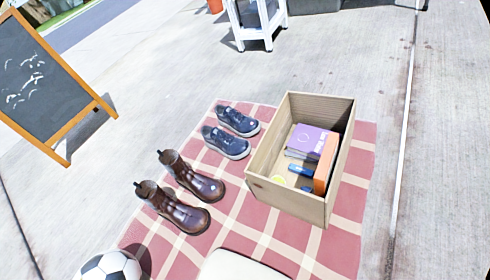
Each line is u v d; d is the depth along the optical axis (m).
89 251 0.932
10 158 1.868
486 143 0.684
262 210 0.789
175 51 2.187
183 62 1.931
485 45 0.942
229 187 0.901
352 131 0.797
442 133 0.756
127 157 1.284
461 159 0.681
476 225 0.563
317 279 0.600
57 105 1.373
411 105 0.872
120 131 1.512
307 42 1.455
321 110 0.838
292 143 0.860
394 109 0.886
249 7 1.540
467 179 0.640
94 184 1.223
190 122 1.299
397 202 0.667
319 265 0.620
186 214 0.813
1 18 1.131
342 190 0.735
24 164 1.692
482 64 0.883
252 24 1.511
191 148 1.129
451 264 0.534
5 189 1.552
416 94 0.898
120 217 0.999
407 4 1.363
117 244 0.895
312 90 1.126
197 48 2.039
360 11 1.497
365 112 0.925
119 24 4.351
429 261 0.553
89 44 4.045
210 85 1.504
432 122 0.795
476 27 1.034
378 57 1.125
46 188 1.363
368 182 0.723
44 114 1.327
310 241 0.671
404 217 0.633
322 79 1.157
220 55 1.768
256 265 0.623
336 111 0.801
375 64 1.098
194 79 1.644
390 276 0.561
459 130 0.742
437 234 0.582
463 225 0.574
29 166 1.640
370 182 0.731
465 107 0.789
